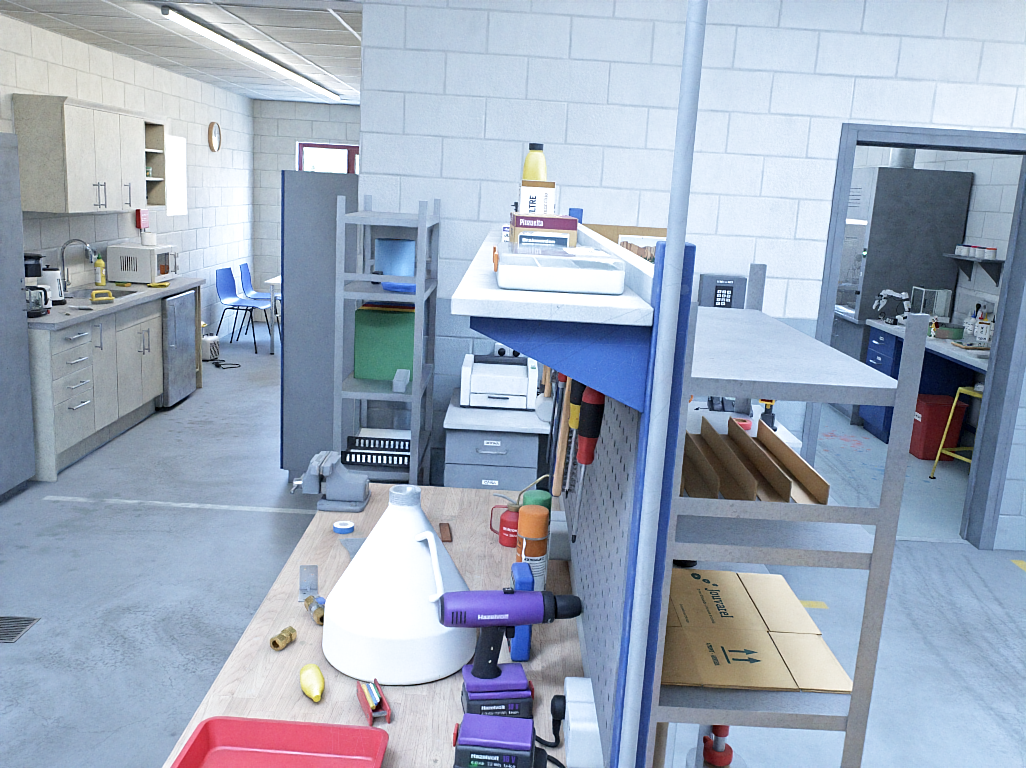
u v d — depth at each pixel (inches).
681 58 175.67
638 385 39.99
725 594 79.37
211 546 174.59
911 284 291.74
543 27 174.51
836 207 181.07
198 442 240.41
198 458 227.14
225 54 264.04
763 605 77.71
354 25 200.68
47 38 234.68
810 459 191.93
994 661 147.53
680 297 38.55
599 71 176.17
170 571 162.76
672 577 82.27
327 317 204.78
